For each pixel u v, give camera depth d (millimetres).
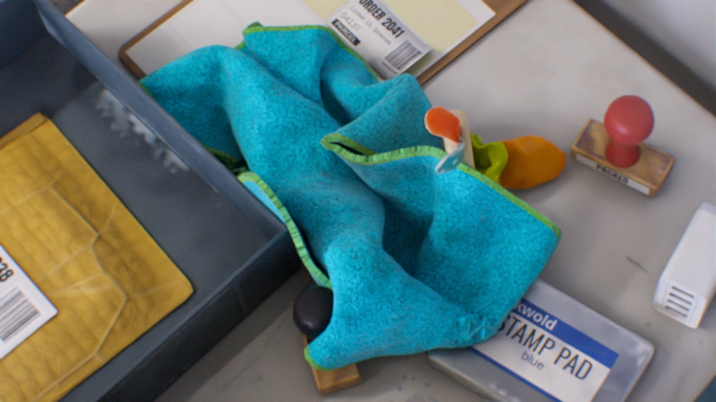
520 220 907
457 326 885
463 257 904
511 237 905
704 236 884
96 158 981
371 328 856
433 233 901
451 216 895
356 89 946
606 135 953
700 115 973
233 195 932
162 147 981
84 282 926
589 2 1075
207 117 972
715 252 879
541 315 902
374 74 986
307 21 1020
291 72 956
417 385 908
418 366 913
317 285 868
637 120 896
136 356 920
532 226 905
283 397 911
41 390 909
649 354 888
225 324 912
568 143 971
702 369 900
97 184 971
